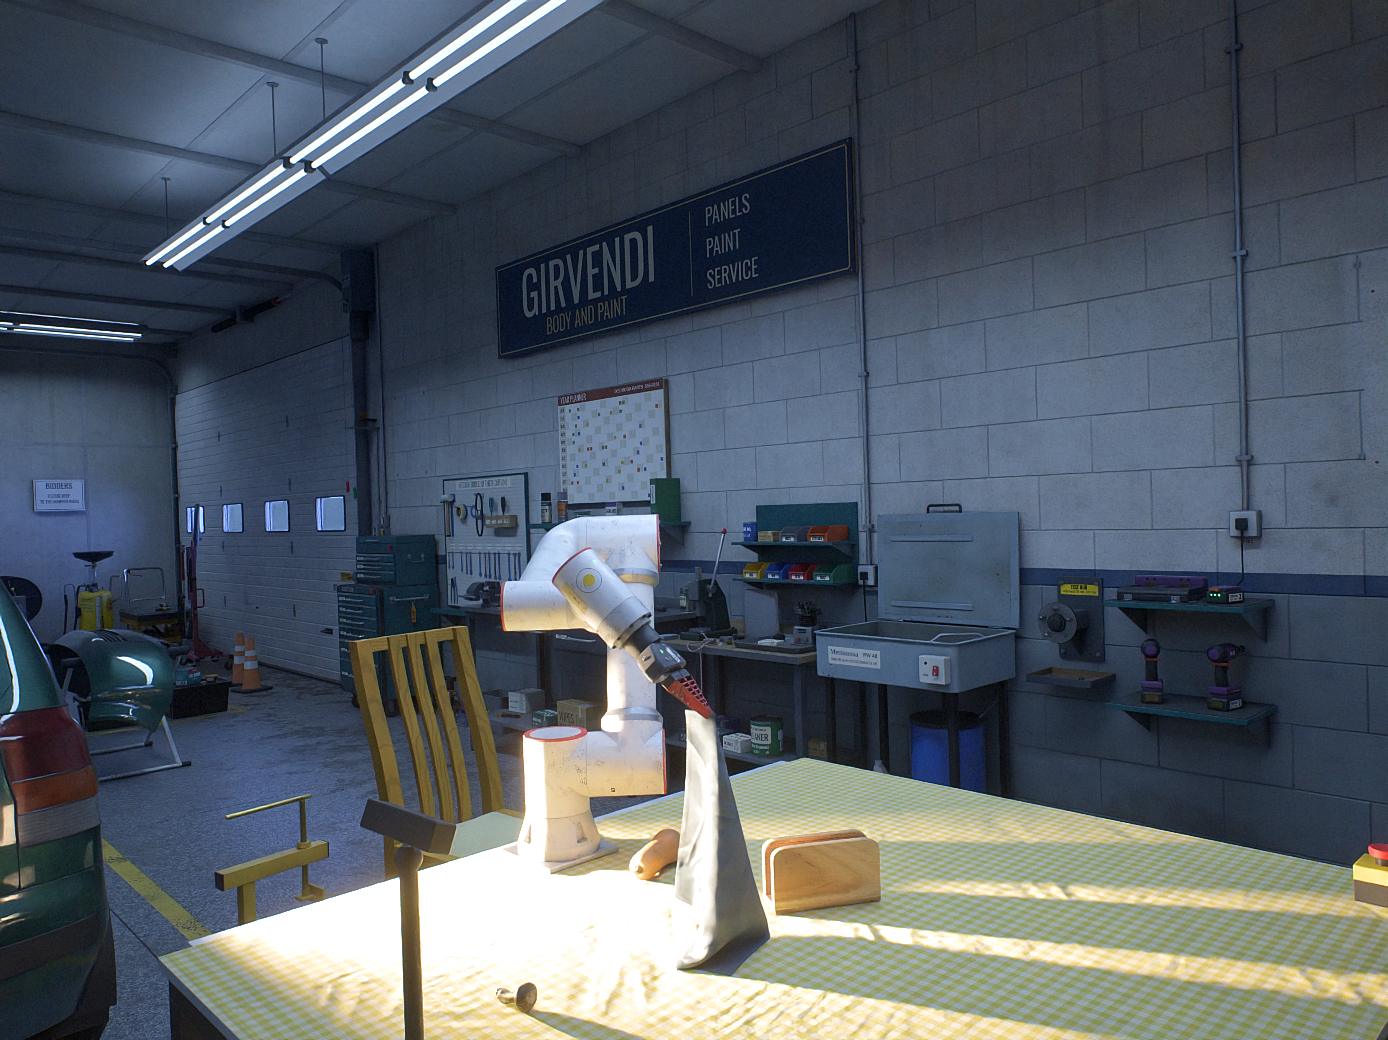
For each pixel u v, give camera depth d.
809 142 4.768
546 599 1.547
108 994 2.549
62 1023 2.490
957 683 3.696
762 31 4.689
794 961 1.355
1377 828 3.171
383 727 3.081
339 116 4.336
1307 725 3.307
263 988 1.327
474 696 3.384
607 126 5.784
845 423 4.665
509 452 6.752
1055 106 3.870
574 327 6.088
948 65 4.211
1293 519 3.316
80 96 5.151
